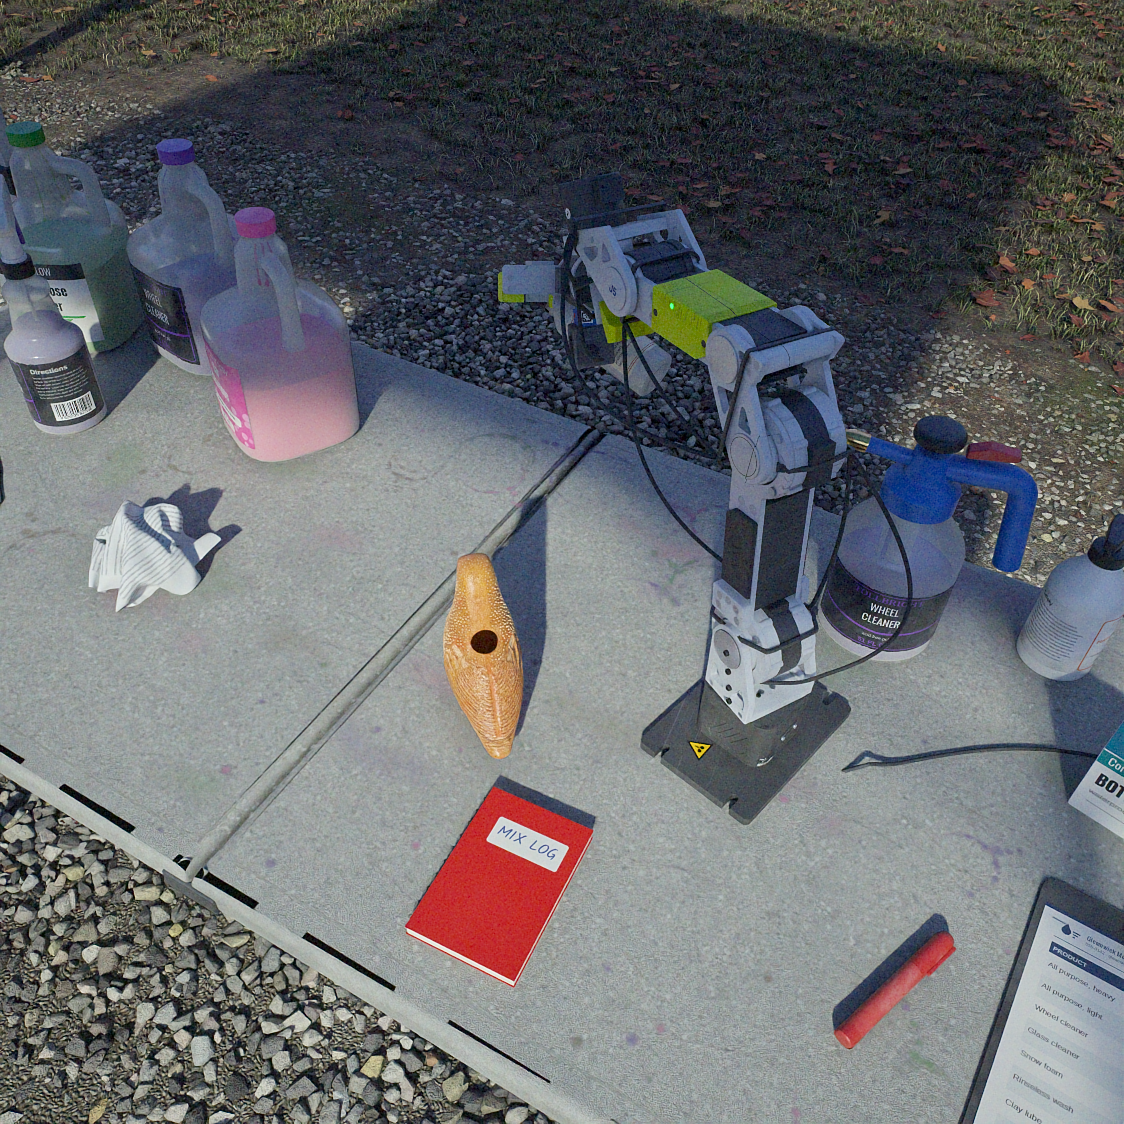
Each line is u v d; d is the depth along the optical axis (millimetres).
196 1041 1473
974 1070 768
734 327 750
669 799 932
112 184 3558
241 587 1110
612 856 888
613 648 1064
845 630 1055
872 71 4784
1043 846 911
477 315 2989
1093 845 913
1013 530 960
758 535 816
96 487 1223
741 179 3811
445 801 922
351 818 906
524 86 4497
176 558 1081
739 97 4437
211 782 928
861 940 840
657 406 2688
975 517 2402
